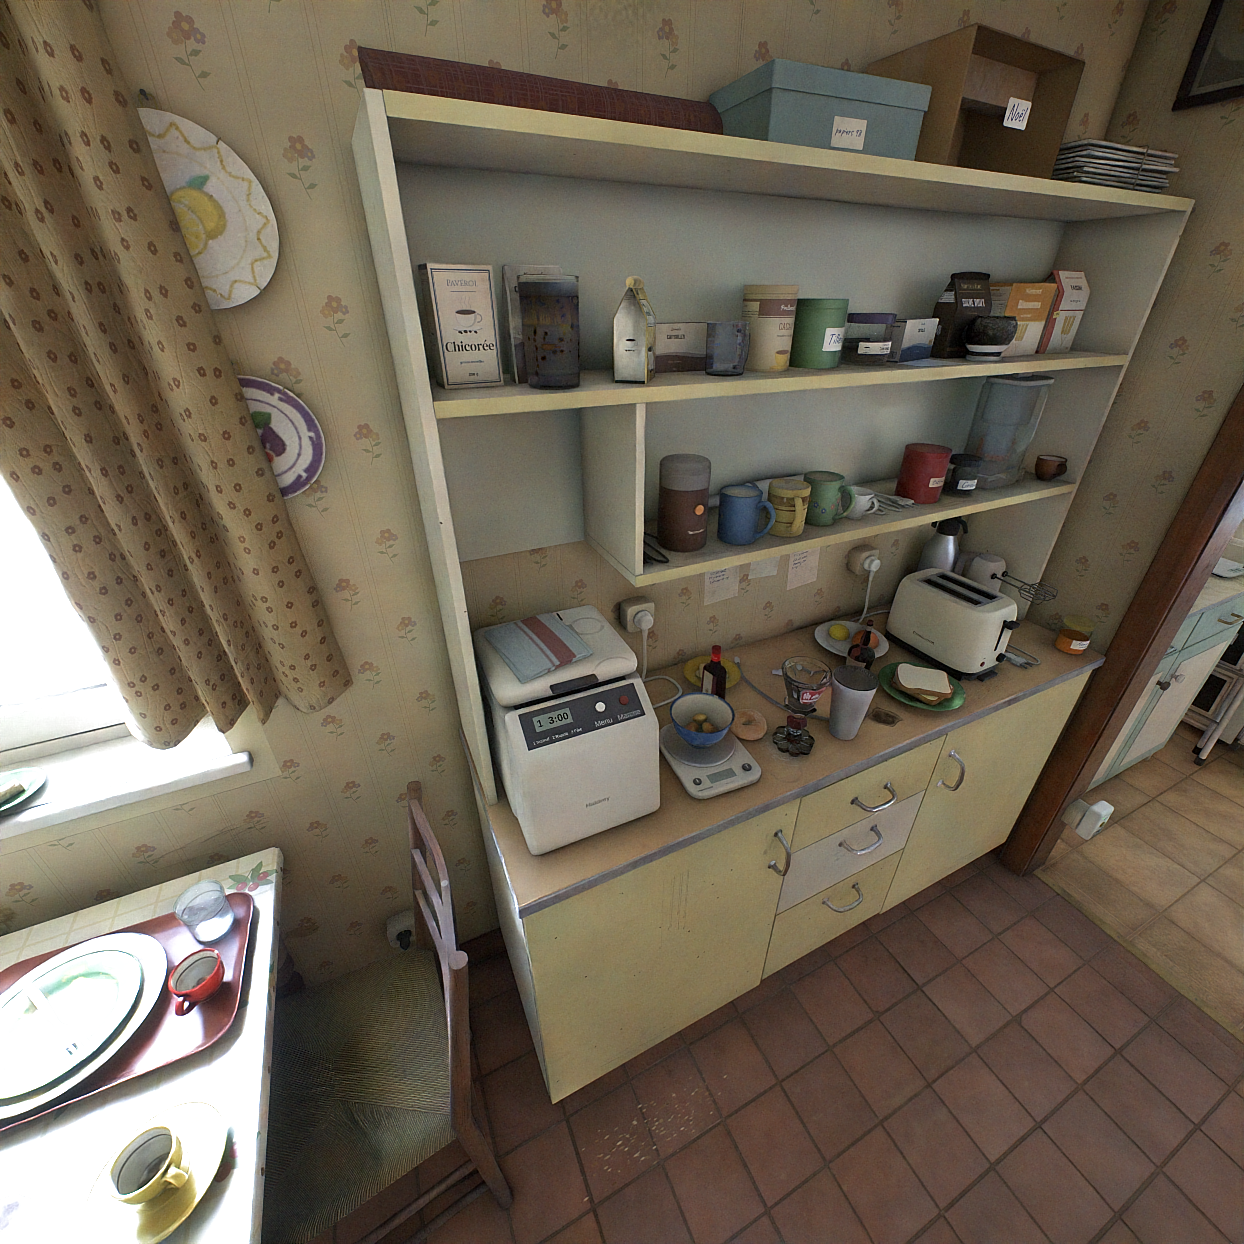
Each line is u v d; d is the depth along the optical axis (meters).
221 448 0.731
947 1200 1.195
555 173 0.816
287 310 0.780
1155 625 1.380
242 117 0.680
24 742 0.996
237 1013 0.833
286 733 1.057
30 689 1.203
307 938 1.304
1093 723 1.552
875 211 1.096
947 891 1.818
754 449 1.225
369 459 0.910
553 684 0.902
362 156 0.655
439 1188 1.009
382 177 0.575
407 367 0.703
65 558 0.712
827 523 1.149
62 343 0.645
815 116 0.797
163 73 0.638
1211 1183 1.220
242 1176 0.679
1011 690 1.343
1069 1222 1.168
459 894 1.464
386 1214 1.174
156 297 0.632
